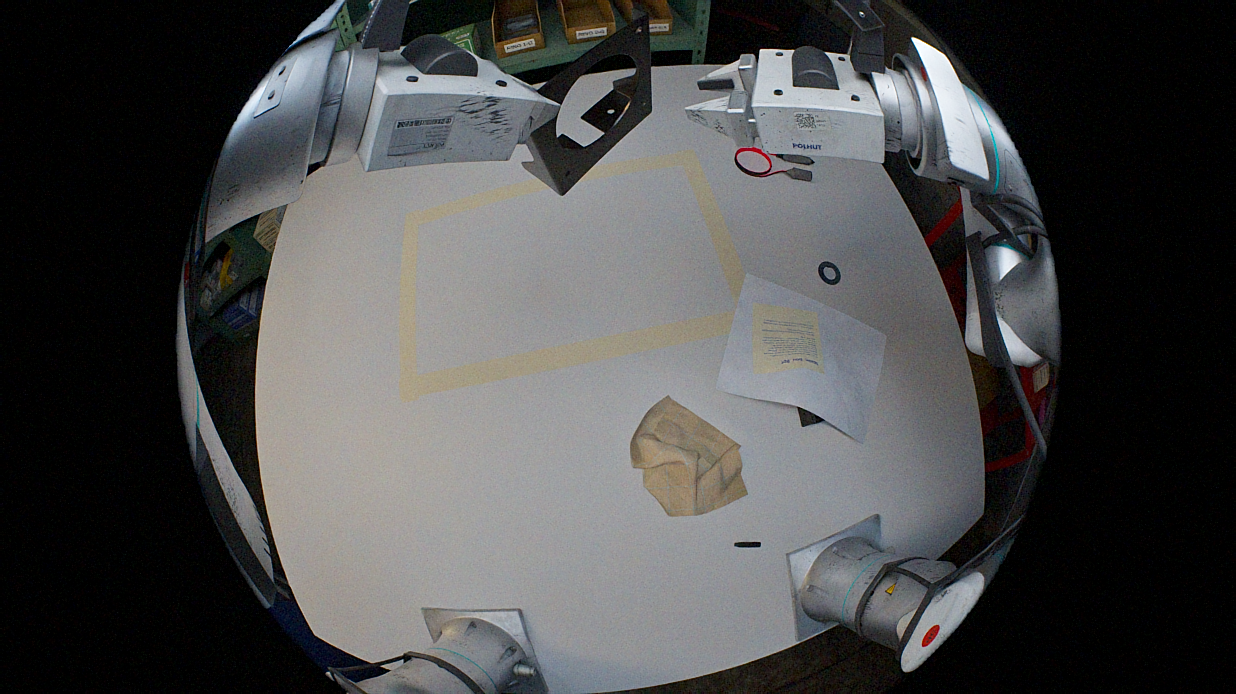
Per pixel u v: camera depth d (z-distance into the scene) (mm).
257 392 622
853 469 554
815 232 691
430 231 718
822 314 638
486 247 698
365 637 458
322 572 501
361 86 109
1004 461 655
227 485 70
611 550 536
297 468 571
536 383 618
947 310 634
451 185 753
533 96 168
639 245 688
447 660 332
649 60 269
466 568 526
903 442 560
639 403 604
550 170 299
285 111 75
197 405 55
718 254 678
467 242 704
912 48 113
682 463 541
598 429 593
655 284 663
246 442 1381
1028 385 548
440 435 595
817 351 594
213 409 1437
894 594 277
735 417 592
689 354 625
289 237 755
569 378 619
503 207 725
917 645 151
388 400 614
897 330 625
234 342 1488
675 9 913
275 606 492
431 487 568
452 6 836
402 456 584
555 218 712
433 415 605
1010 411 1006
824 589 436
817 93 181
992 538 932
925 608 189
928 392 584
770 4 1997
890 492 535
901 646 183
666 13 802
